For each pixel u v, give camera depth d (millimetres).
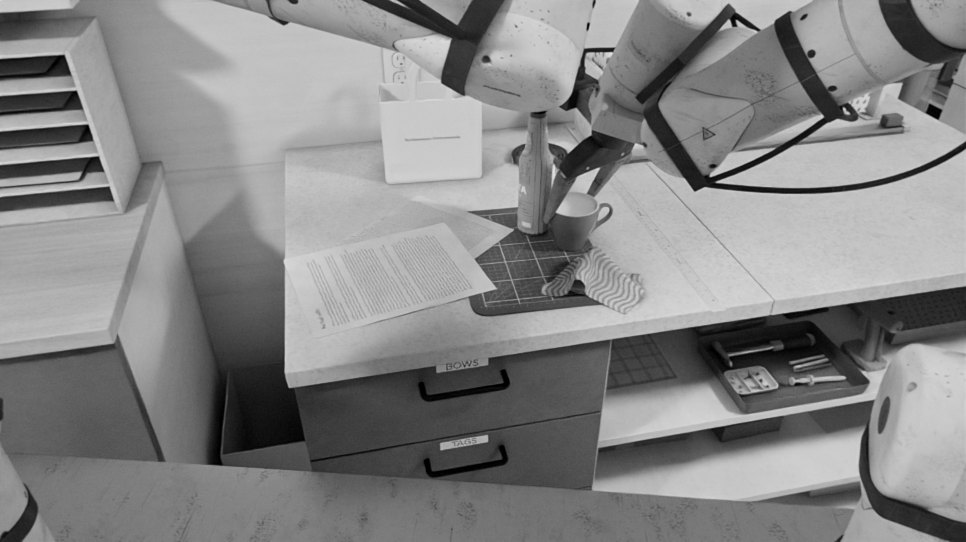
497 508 921
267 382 1788
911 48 623
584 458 1195
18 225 1253
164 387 1276
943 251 1161
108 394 1101
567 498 932
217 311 1688
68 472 976
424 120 1304
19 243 1205
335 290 1086
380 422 1049
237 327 1725
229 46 1367
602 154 1029
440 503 928
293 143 1500
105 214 1274
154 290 1292
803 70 678
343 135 1513
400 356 966
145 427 1152
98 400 1103
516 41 474
